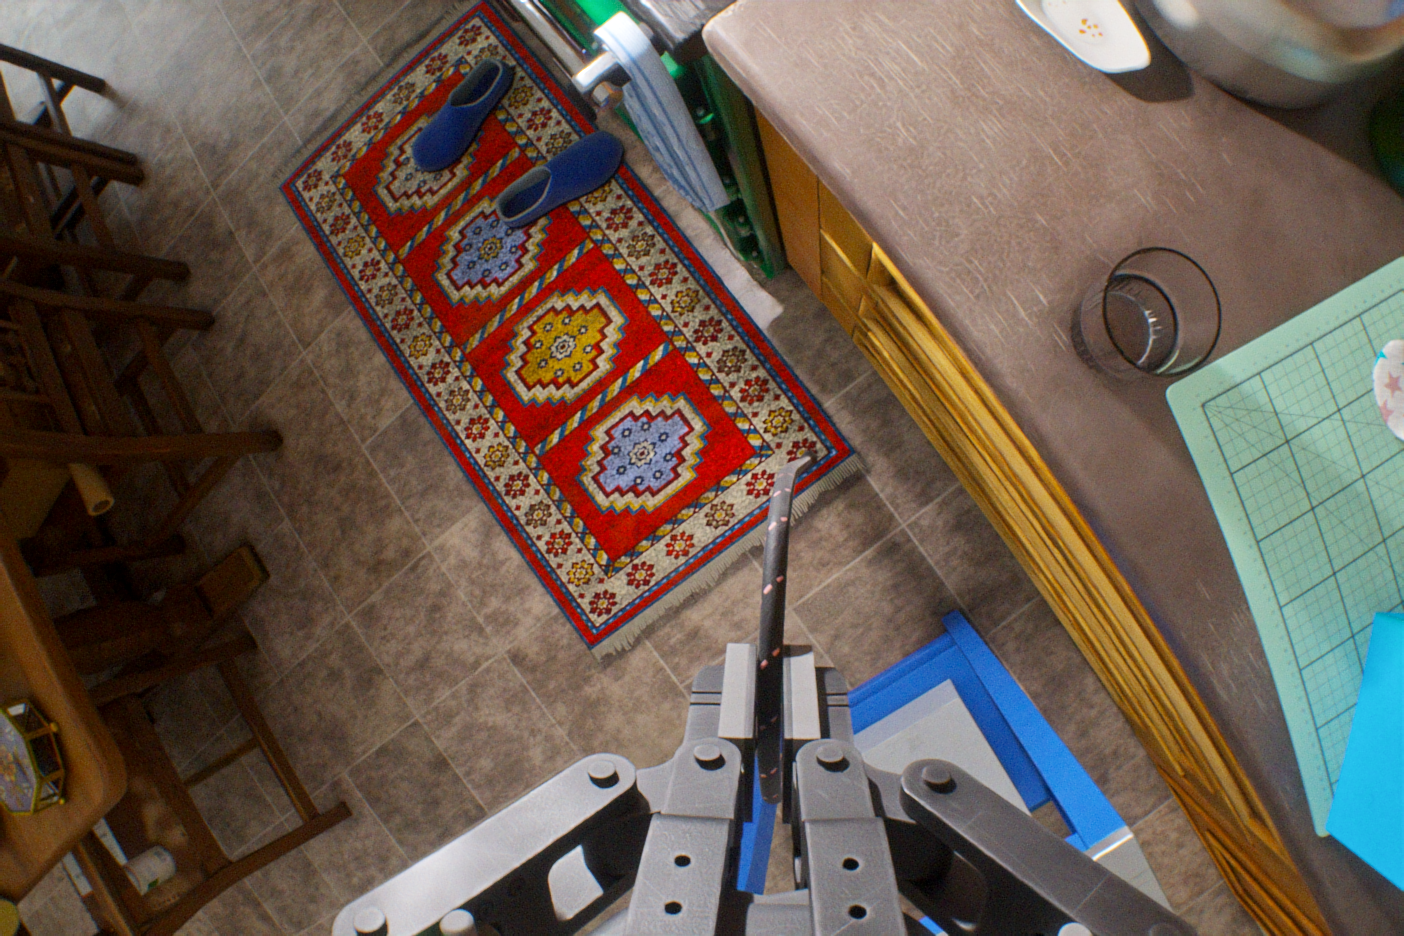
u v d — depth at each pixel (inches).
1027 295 18.64
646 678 57.65
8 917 33.49
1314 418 17.33
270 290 61.87
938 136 18.83
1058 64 18.23
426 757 60.80
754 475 55.73
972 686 48.28
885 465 54.51
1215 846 39.87
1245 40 14.83
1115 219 18.19
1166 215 17.96
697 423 56.24
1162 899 19.70
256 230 62.02
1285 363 17.43
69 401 42.49
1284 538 17.57
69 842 33.09
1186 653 18.52
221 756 64.49
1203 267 17.85
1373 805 15.53
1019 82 18.43
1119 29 17.58
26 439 36.44
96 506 44.36
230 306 62.63
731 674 6.45
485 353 58.58
